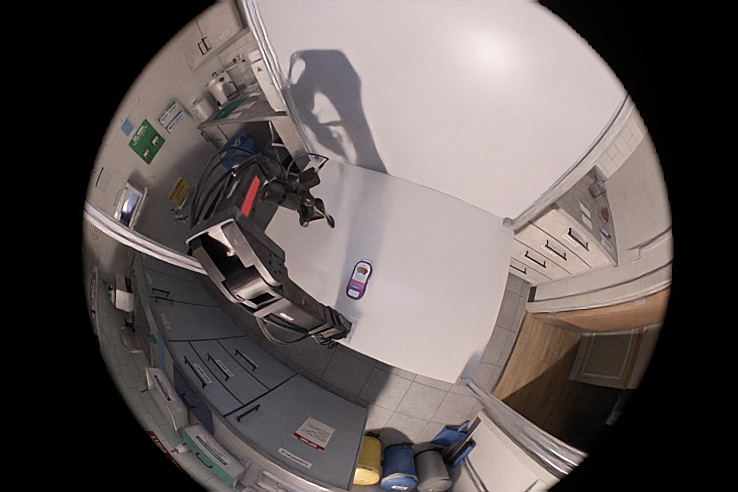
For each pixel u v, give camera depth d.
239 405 0.438
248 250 0.172
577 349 0.909
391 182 0.671
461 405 0.963
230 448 0.218
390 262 0.581
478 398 0.328
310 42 0.223
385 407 1.012
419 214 0.625
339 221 0.634
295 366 1.132
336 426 0.642
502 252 0.566
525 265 0.956
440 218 0.616
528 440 0.101
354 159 0.670
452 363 0.472
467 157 0.445
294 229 0.636
